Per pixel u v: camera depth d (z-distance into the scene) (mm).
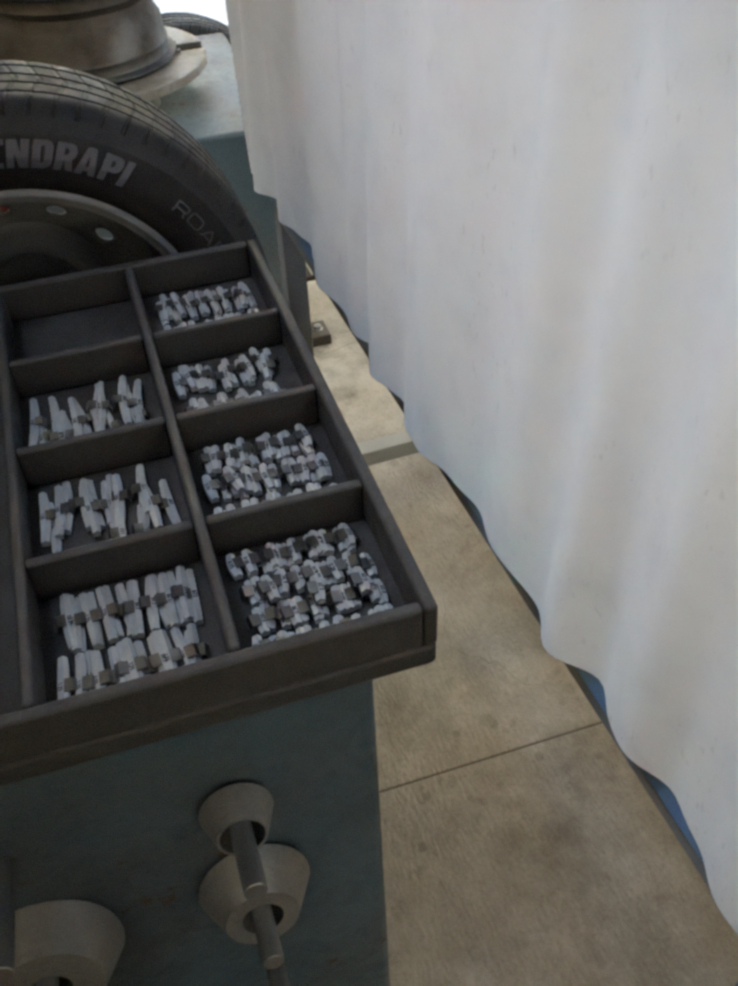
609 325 598
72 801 796
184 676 678
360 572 779
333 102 1047
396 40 822
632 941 1435
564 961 1418
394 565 776
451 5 691
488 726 1718
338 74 1017
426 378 940
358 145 992
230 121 2222
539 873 1517
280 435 926
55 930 869
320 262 1232
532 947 1434
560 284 643
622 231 563
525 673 1800
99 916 898
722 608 572
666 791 736
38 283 1088
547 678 1790
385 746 1696
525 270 693
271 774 862
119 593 786
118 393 988
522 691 1770
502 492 850
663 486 606
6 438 881
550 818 1584
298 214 1352
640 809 1590
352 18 904
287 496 813
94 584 798
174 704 692
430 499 2159
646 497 636
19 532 791
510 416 790
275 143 1321
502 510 860
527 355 712
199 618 765
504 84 670
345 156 1022
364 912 1104
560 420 711
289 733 830
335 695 815
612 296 588
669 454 590
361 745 877
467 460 935
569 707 1741
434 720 1731
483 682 1788
